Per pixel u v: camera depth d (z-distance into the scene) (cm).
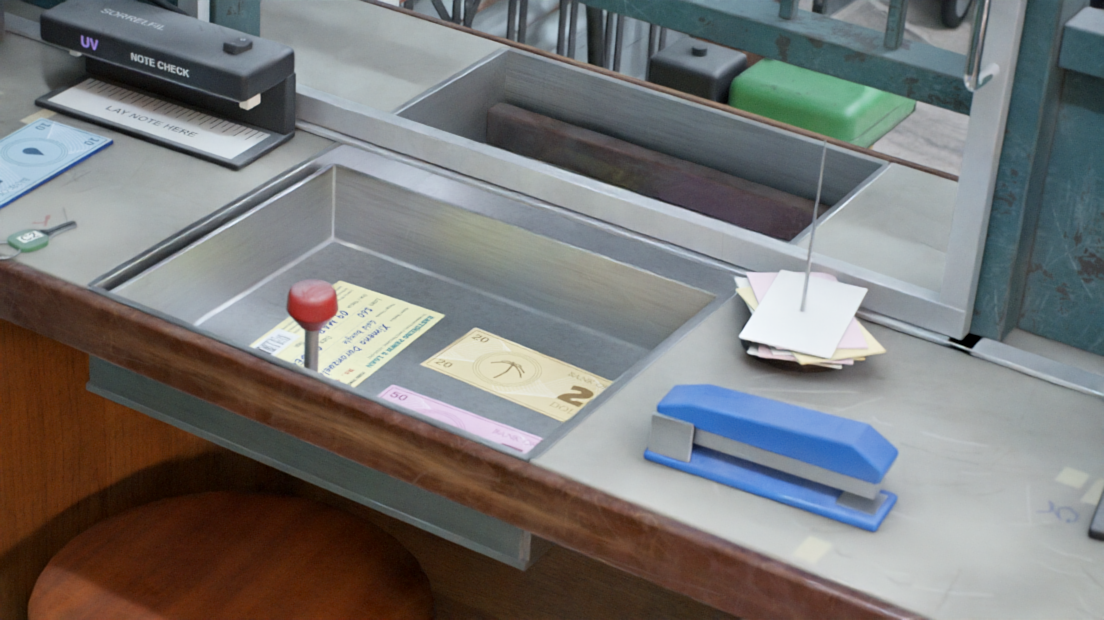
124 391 161.6
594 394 164.9
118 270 161.8
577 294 171.9
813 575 136.1
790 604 136.8
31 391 187.7
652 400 151.6
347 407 149.4
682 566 139.9
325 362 166.4
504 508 145.7
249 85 173.8
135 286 162.4
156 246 165.1
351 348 168.3
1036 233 159.0
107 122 180.5
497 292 175.8
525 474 143.7
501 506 145.7
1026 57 151.0
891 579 136.3
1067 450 149.5
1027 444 149.9
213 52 176.0
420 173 192.5
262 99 179.9
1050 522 142.4
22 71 188.9
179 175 174.9
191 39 177.8
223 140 179.0
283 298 174.0
